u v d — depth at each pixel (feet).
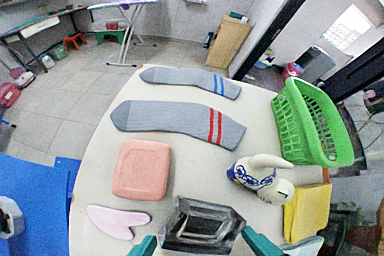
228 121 0.697
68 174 0.852
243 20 2.866
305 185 0.622
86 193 0.402
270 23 2.112
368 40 3.280
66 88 3.251
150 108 0.645
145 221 0.390
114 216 0.371
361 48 4.229
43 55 2.768
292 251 0.324
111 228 0.338
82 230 0.302
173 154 0.575
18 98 2.552
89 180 0.434
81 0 2.326
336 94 0.935
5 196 0.433
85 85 3.461
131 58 4.516
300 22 3.284
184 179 0.530
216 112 0.719
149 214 0.424
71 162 2.339
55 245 0.401
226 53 4.319
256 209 0.509
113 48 4.755
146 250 0.227
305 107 0.536
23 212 0.456
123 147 0.467
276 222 0.481
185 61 4.990
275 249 0.170
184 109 0.683
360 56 0.621
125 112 0.596
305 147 0.519
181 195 0.493
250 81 5.197
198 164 0.575
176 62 4.836
